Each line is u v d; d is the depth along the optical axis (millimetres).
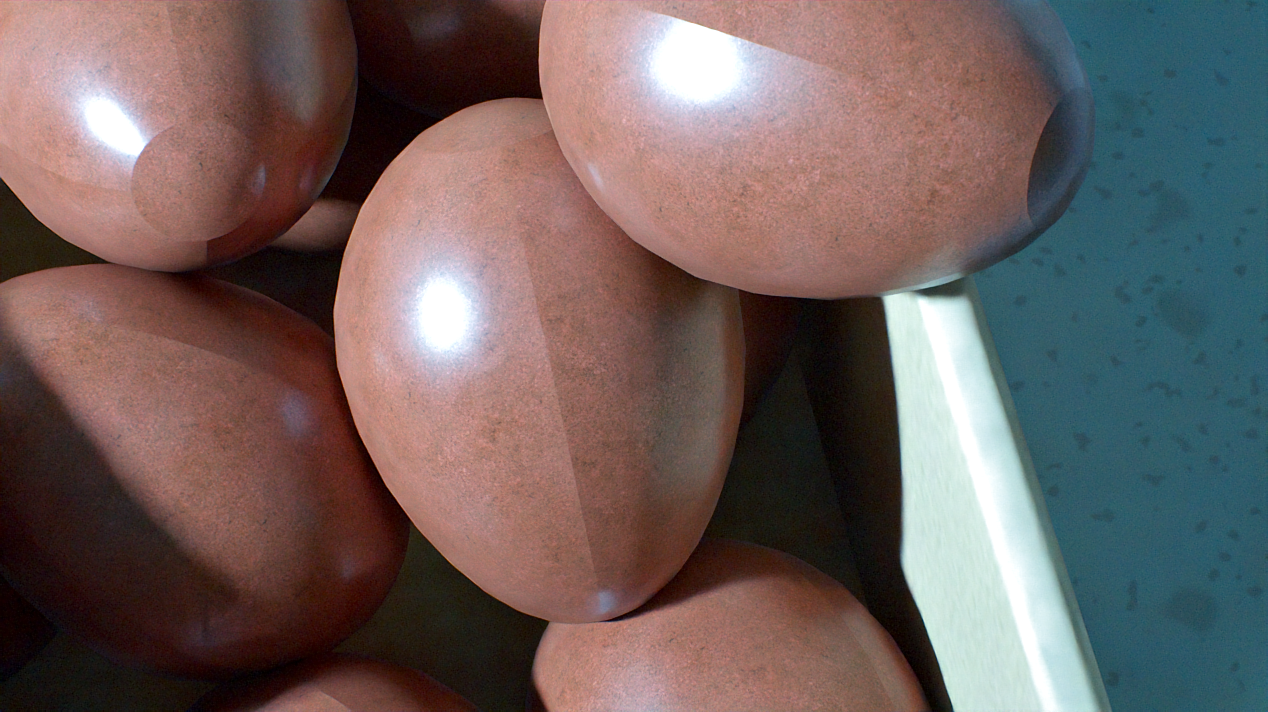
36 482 432
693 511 439
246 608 441
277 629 446
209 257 442
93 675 508
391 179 432
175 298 444
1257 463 531
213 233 436
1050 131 385
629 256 420
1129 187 559
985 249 392
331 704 444
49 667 509
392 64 475
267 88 433
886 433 467
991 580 410
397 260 423
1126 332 544
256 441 437
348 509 446
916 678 463
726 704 441
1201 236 554
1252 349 542
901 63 380
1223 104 568
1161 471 530
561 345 416
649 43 389
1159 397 537
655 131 390
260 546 437
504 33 471
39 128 435
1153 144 564
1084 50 575
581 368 417
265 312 452
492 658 510
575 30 399
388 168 437
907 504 461
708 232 395
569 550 432
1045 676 395
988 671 423
